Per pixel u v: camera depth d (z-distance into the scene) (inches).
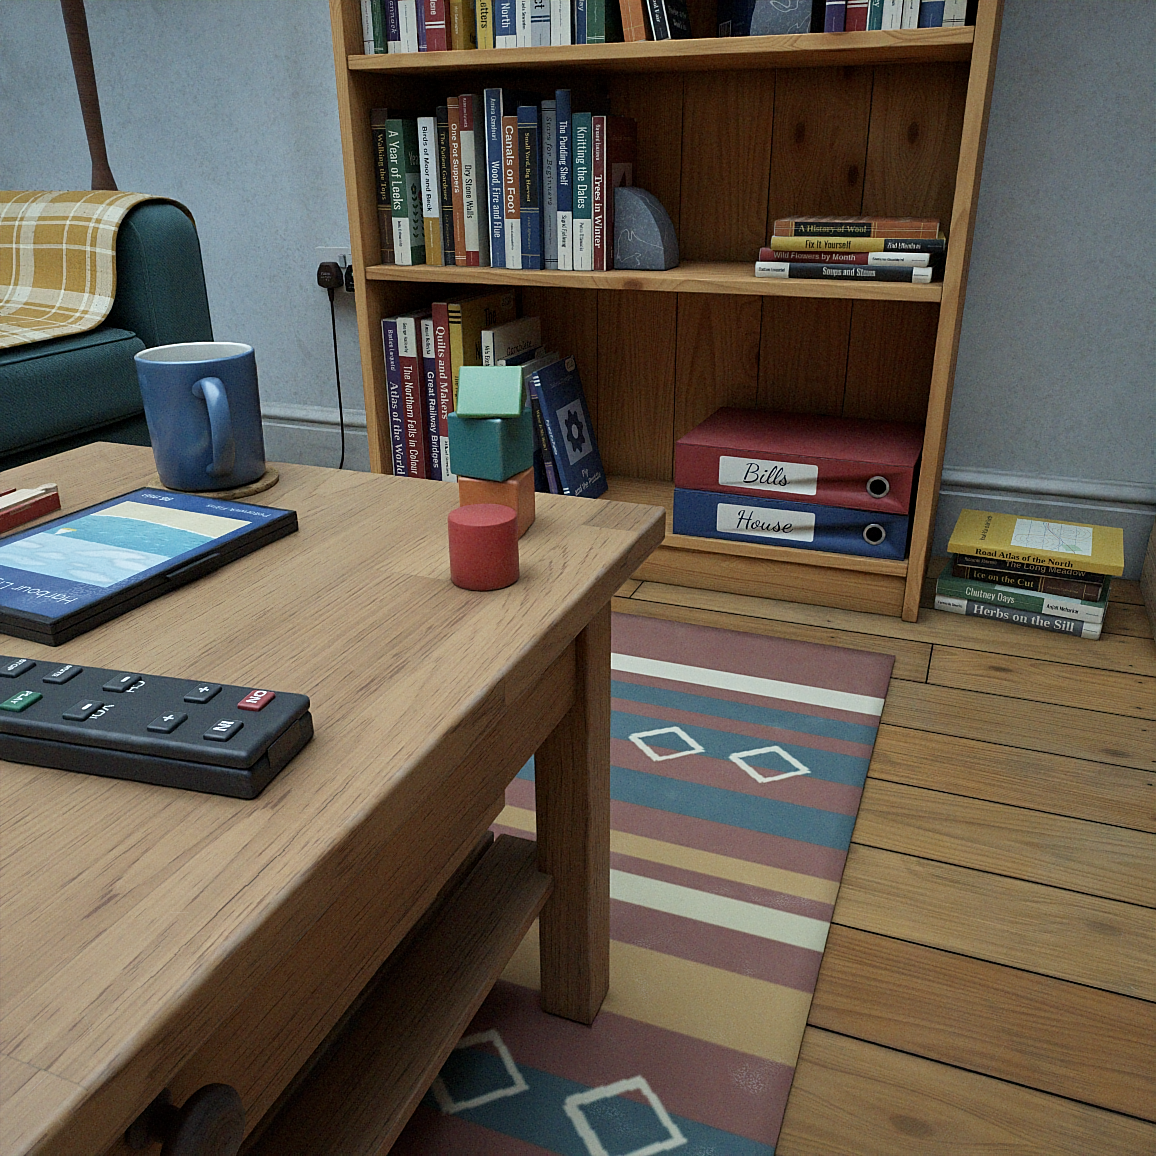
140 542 24.18
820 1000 33.73
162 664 19.55
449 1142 28.80
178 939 12.67
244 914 13.08
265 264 83.19
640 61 57.37
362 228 65.07
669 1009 33.21
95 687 17.00
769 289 57.00
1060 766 46.44
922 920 37.20
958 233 52.36
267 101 77.90
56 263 58.46
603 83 67.08
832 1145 28.81
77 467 32.06
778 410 70.58
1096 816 42.93
